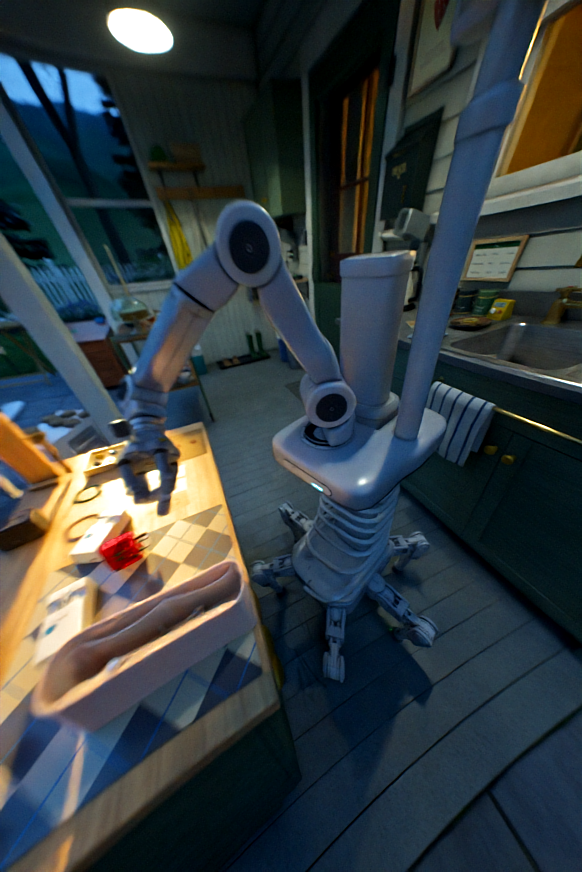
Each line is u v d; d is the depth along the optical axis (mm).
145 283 3062
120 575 535
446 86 1323
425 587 1202
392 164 1509
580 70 3202
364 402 682
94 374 1667
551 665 1007
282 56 2294
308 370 525
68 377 1563
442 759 866
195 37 2448
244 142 2842
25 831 339
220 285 432
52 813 343
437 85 1346
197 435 901
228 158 2847
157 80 2499
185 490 702
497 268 1268
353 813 814
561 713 929
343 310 605
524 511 967
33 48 2283
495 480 1012
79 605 469
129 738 370
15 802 354
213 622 377
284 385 2990
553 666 1005
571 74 3182
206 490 694
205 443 864
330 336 2725
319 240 2432
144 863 438
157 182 2736
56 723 392
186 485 716
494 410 879
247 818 666
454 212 391
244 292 3476
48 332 1438
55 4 2204
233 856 793
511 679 981
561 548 910
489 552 1151
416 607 1146
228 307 3490
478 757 868
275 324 472
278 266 422
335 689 980
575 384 739
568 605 962
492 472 1013
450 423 1023
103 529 588
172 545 573
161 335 465
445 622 1102
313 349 504
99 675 344
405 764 861
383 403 684
